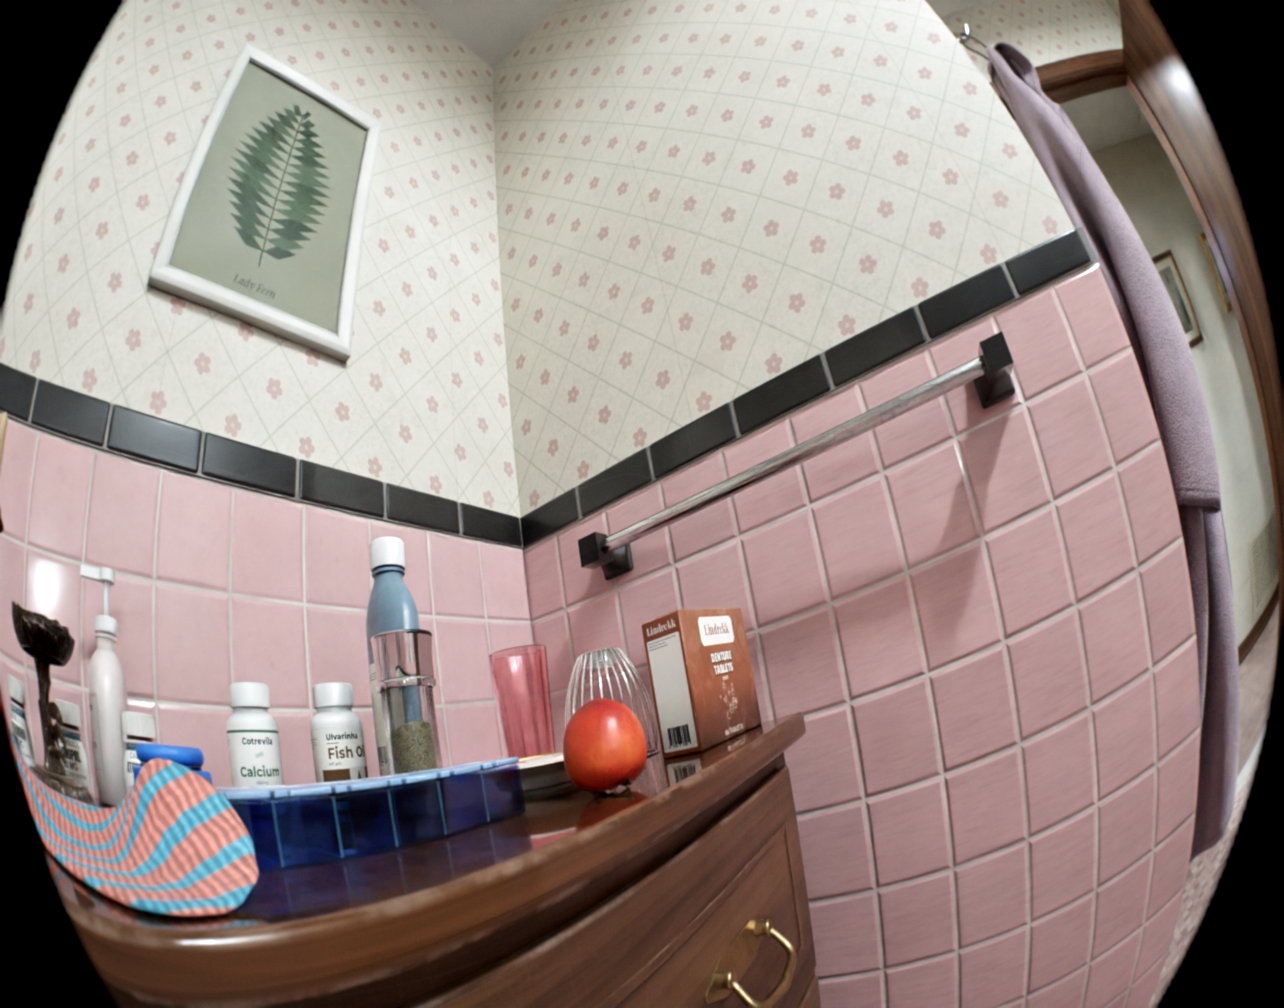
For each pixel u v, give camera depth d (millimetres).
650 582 804
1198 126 397
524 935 200
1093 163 482
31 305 205
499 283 1115
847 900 573
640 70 979
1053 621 481
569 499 906
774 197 770
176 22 391
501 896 170
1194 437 349
